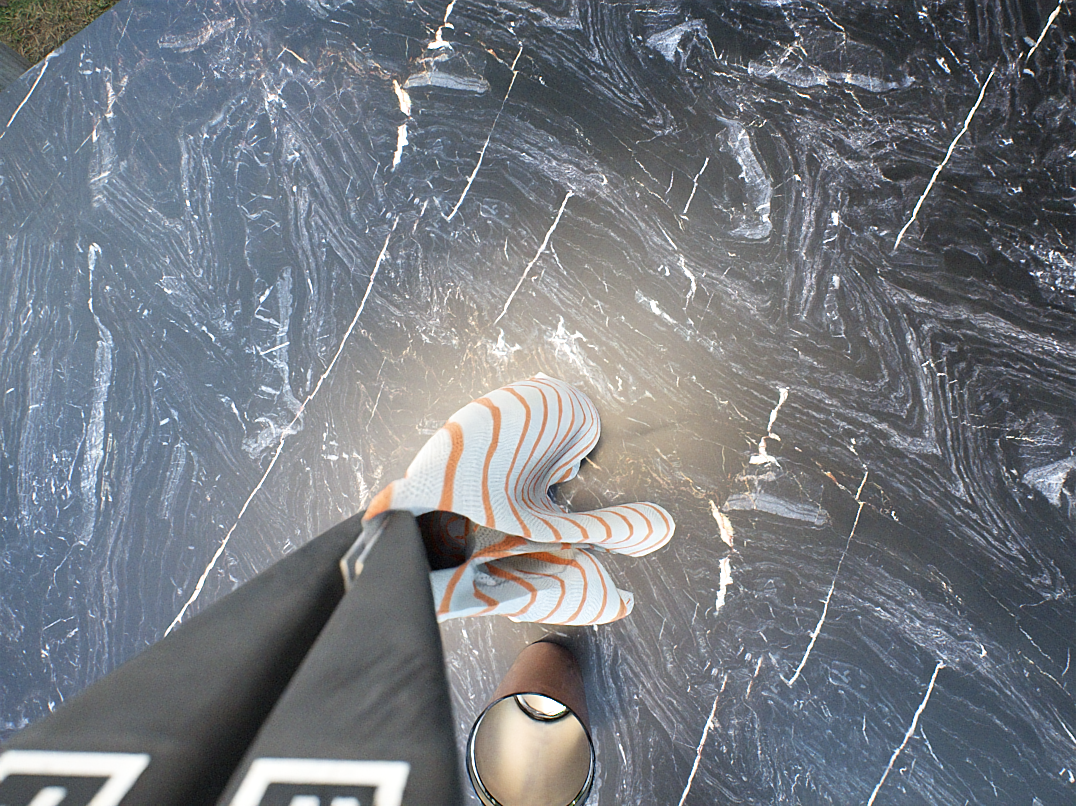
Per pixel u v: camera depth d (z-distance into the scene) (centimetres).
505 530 18.2
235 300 61.1
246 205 62.2
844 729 49.8
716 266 55.7
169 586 58.2
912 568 50.7
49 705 58.2
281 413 59.0
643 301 56.1
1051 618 49.0
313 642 9.6
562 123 59.2
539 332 56.9
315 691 7.3
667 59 58.7
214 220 62.4
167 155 64.0
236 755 7.3
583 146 58.6
